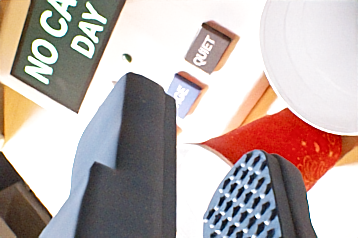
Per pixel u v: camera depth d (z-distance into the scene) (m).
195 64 0.473
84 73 0.522
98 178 0.106
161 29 0.469
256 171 0.149
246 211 0.145
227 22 0.446
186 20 0.457
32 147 0.767
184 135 0.526
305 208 0.141
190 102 0.497
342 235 0.503
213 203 0.162
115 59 0.503
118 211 0.102
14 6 0.506
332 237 0.510
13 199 2.313
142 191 0.110
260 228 0.135
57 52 0.519
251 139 0.424
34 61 0.534
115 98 0.140
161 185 0.114
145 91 0.138
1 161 2.531
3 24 0.524
